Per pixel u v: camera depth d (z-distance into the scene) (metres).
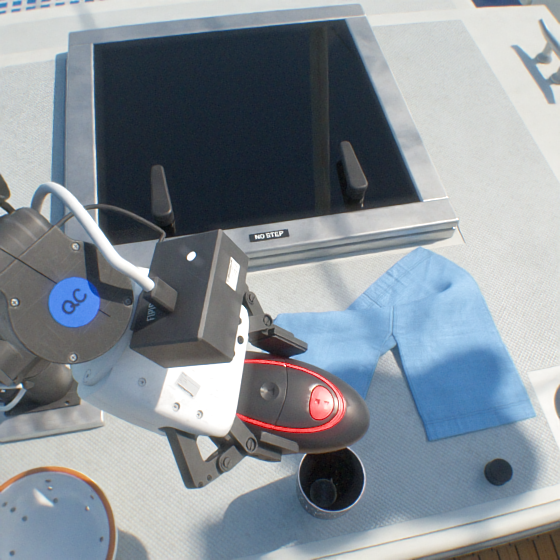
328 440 0.426
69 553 0.618
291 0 1.480
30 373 0.629
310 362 0.752
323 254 0.845
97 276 0.264
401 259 0.850
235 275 0.302
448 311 0.787
